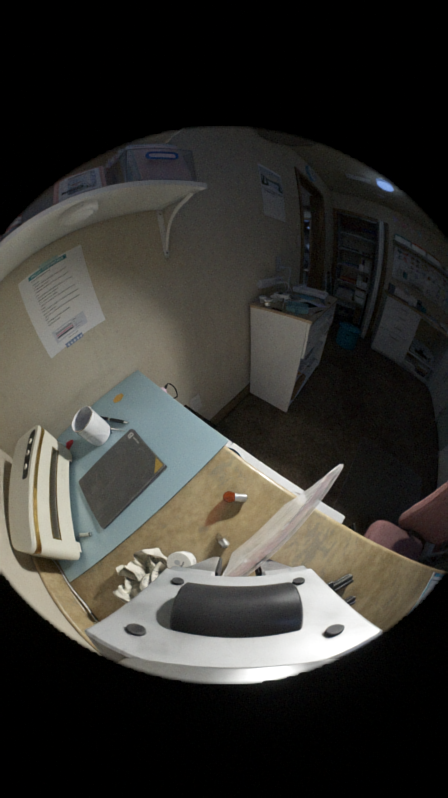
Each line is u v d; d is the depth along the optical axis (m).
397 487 0.732
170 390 0.807
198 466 0.354
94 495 0.300
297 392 1.323
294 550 0.225
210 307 0.732
